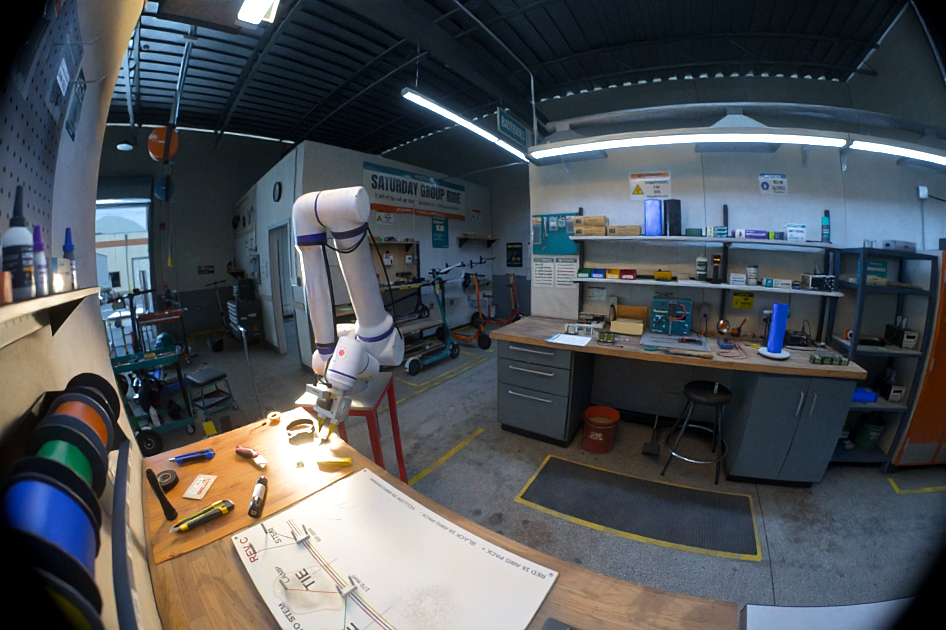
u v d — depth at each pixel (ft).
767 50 8.111
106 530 0.536
